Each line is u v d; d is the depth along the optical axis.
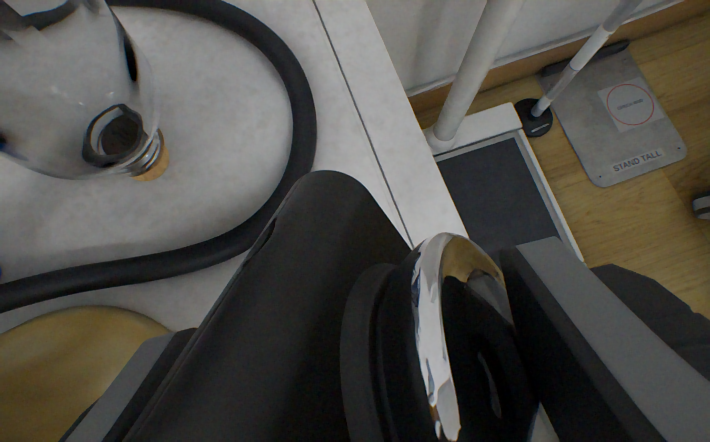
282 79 0.150
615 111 0.962
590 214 0.908
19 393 0.095
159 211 0.143
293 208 0.068
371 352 0.053
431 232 0.141
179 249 0.134
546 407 0.057
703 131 0.954
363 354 0.053
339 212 0.068
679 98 0.974
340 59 0.157
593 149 0.940
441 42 0.751
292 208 0.068
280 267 0.055
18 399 0.093
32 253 0.140
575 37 0.897
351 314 0.057
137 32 0.160
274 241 0.061
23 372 0.103
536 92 0.978
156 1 0.157
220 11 0.154
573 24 0.859
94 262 0.139
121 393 0.053
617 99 0.969
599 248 0.891
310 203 0.068
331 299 0.056
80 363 0.111
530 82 0.984
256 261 0.058
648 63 0.996
